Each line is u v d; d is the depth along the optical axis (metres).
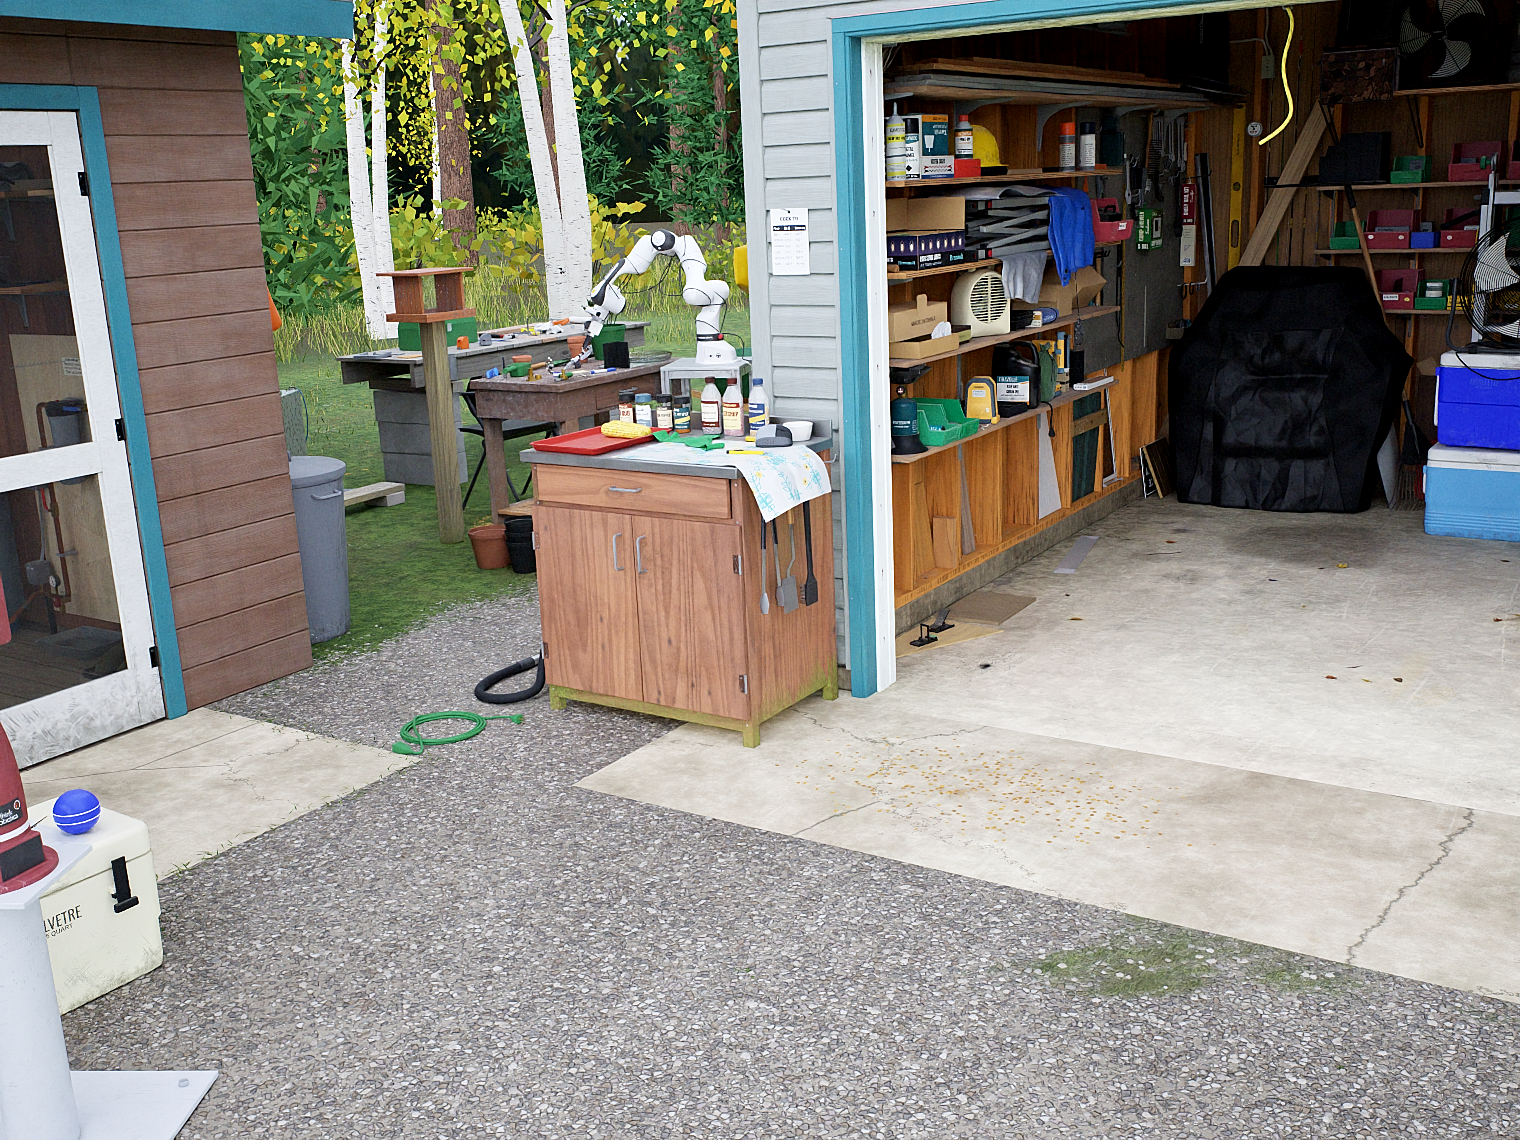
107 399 4.916
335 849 4.119
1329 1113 2.785
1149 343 7.866
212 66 5.114
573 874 3.904
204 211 5.144
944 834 4.041
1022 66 5.650
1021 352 6.692
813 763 4.572
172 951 3.595
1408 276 7.631
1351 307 7.293
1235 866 3.782
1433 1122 2.751
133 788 4.618
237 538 5.392
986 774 4.429
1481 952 3.325
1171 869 3.782
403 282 7.269
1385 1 7.071
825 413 4.976
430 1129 2.864
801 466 4.631
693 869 3.901
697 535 4.614
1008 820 4.109
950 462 6.101
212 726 5.136
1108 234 6.477
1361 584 6.209
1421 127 7.458
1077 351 6.607
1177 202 7.925
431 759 4.745
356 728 5.053
